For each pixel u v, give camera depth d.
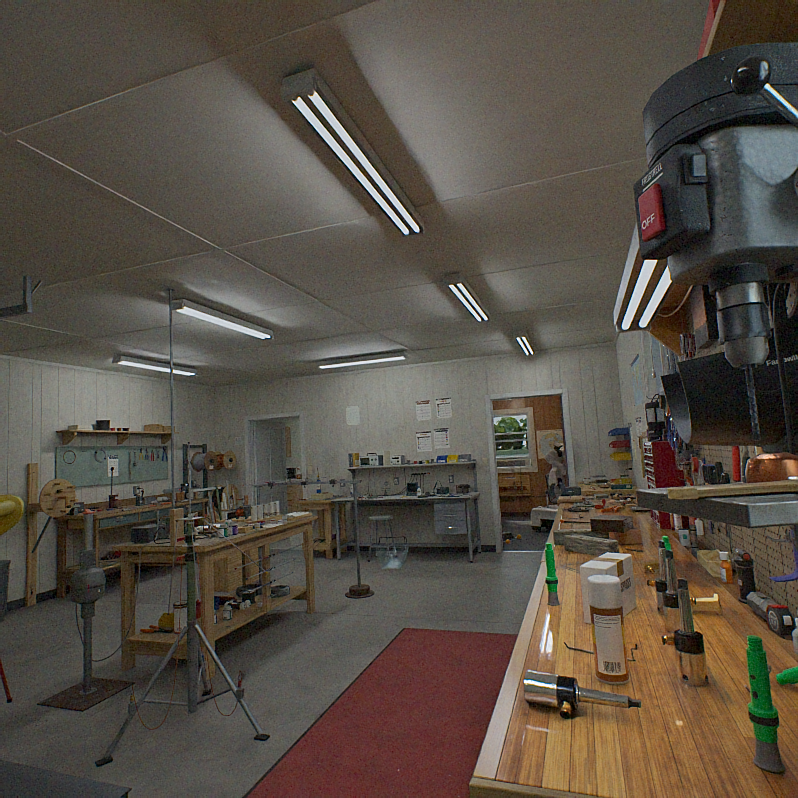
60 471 6.003
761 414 0.820
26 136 1.938
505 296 4.384
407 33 1.565
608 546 2.170
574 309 4.941
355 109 1.898
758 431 0.520
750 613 1.516
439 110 1.929
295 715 2.868
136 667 3.677
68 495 5.648
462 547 7.123
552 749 0.837
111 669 3.666
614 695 0.926
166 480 7.544
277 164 2.225
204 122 1.924
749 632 1.280
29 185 2.281
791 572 1.394
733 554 1.947
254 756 2.494
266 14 1.471
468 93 1.846
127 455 6.907
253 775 2.345
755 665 0.773
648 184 0.549
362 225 2.866
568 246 3.341
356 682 3.227
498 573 5.809
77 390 6.320
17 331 4.630
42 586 5.717
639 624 1.377
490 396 7.142
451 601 4.844
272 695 3.126
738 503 0.435
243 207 2.587
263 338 5.047
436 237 3.084
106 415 6.678
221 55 1.611
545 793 0.734
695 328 2.060
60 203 2.450
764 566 1.607
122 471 6.811
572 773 0.774
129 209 2.544
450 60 1.684
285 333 5.258
